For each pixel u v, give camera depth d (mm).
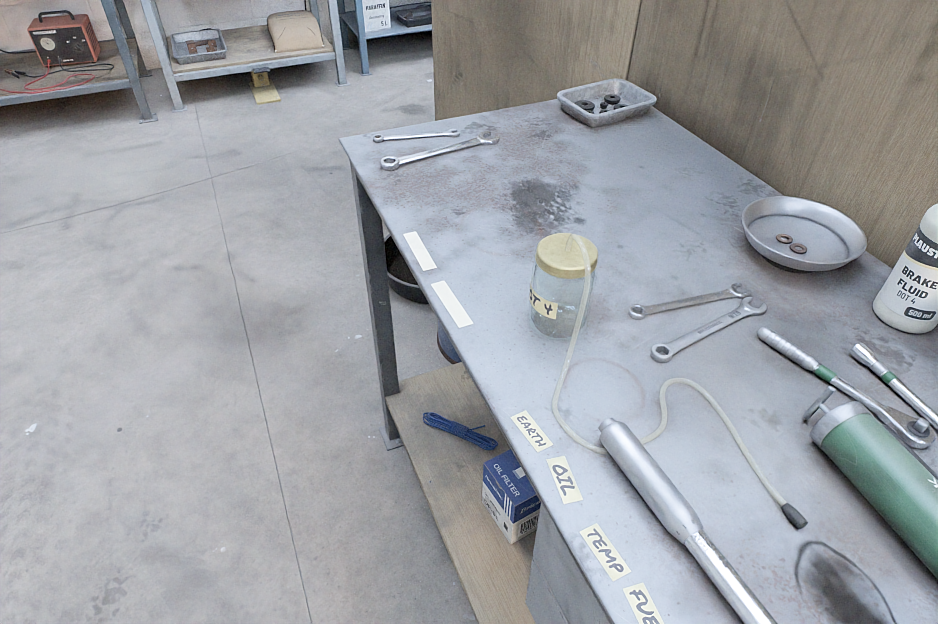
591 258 681
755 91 1001
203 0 3421
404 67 3571
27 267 2200
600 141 1112
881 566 538
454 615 1328
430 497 1330
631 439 594
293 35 3219
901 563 540
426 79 3445
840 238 858
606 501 583
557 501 583
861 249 801
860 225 891
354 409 1738
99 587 1369
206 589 1367
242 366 1856
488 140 1096
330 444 1651
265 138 2924
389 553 1429
